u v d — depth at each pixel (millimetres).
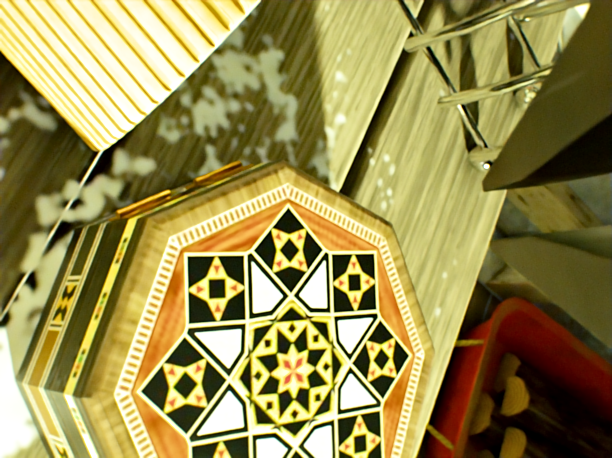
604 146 85
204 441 213
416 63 353
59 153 244
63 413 208
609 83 70
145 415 202
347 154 322
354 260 252
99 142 205
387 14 343
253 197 229
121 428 198
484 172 378
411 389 265
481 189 376
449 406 1436
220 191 222
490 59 387
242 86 290
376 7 339
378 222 260
